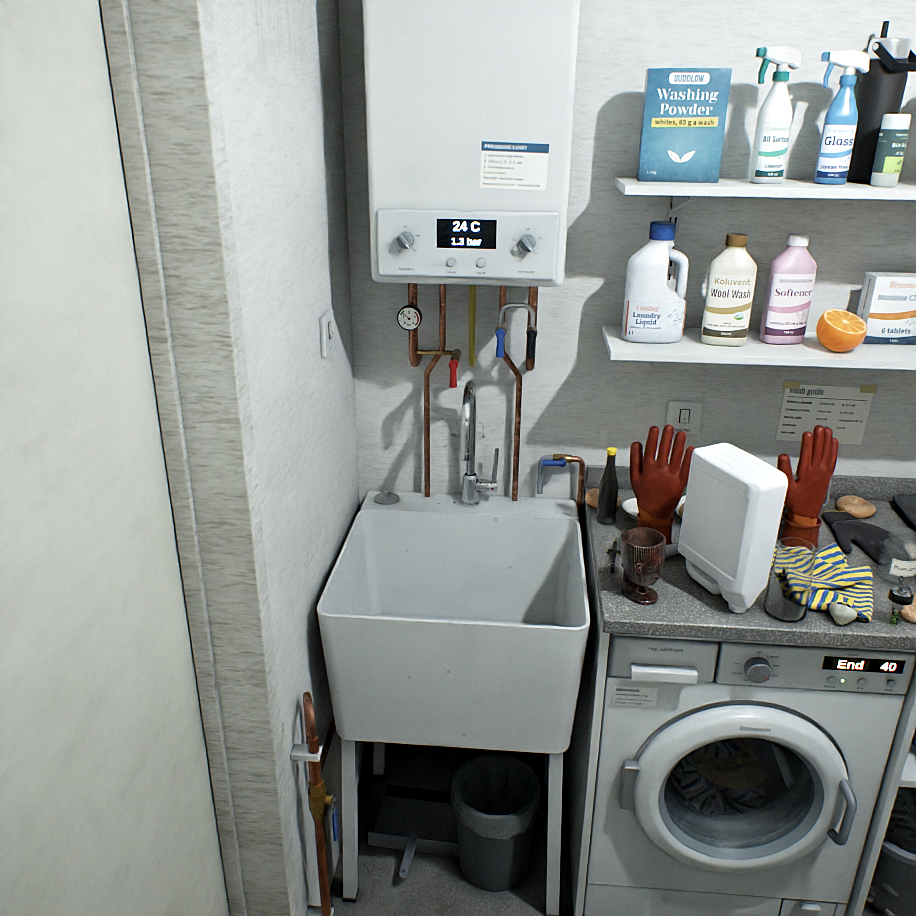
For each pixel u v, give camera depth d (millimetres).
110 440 1064
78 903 1032
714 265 1755
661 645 1653
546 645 1648
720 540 1570
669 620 1586
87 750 1038
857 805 1778
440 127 1575
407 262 1669
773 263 1775
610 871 1914
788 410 2032
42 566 923
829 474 1820
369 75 1551
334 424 1894
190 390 1191
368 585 2157
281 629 1530
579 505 2141
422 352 1958
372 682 1729
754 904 1920
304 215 1569
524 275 1660
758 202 1851
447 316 2012
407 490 2206
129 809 1161
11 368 852
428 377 2039
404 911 2005
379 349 2059
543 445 2123
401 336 2041
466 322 2014
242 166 1222
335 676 1731
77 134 957
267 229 1351
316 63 1610
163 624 1248
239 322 1180
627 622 1585
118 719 1117
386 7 1503
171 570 1269
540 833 2225
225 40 1135
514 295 1978
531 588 2141
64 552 966
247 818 1515
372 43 1528
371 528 2119
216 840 1517
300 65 1501
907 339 1831
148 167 1069
